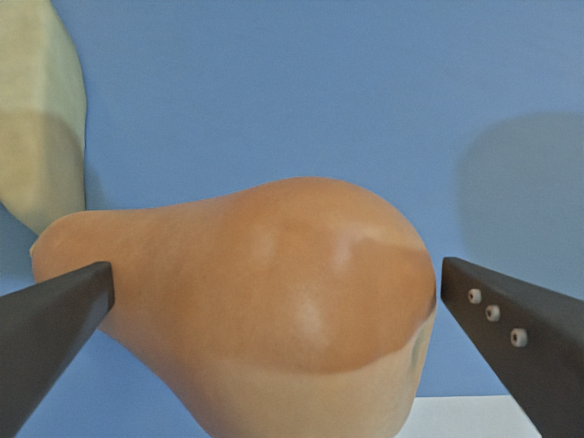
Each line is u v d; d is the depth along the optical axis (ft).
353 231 0.298
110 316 0.373
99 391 0.615
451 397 0.644
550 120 0.859
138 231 0.376
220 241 0.306
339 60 0.882
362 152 0.800
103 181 0.742
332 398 0.268
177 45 0.869
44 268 0.423
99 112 0.795
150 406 0.612
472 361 0.667
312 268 0.276
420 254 0.324
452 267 0.334
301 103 0.834
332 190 0.325
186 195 0.742
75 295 0.289
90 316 0.310
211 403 0.291
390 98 0.853
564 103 0.879
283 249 0.283
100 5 0.896
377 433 0.292
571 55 0.932
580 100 0.885
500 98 0.872
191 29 0.887
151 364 0.354
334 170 0.781
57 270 0.411
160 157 0.768
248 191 0.344
